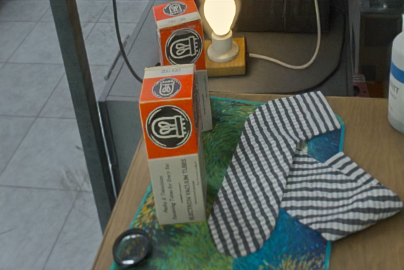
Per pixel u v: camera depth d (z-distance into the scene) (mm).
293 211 574
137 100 1028
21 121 2006
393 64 641
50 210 1657
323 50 1110
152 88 529
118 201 613
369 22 1644
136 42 1189
